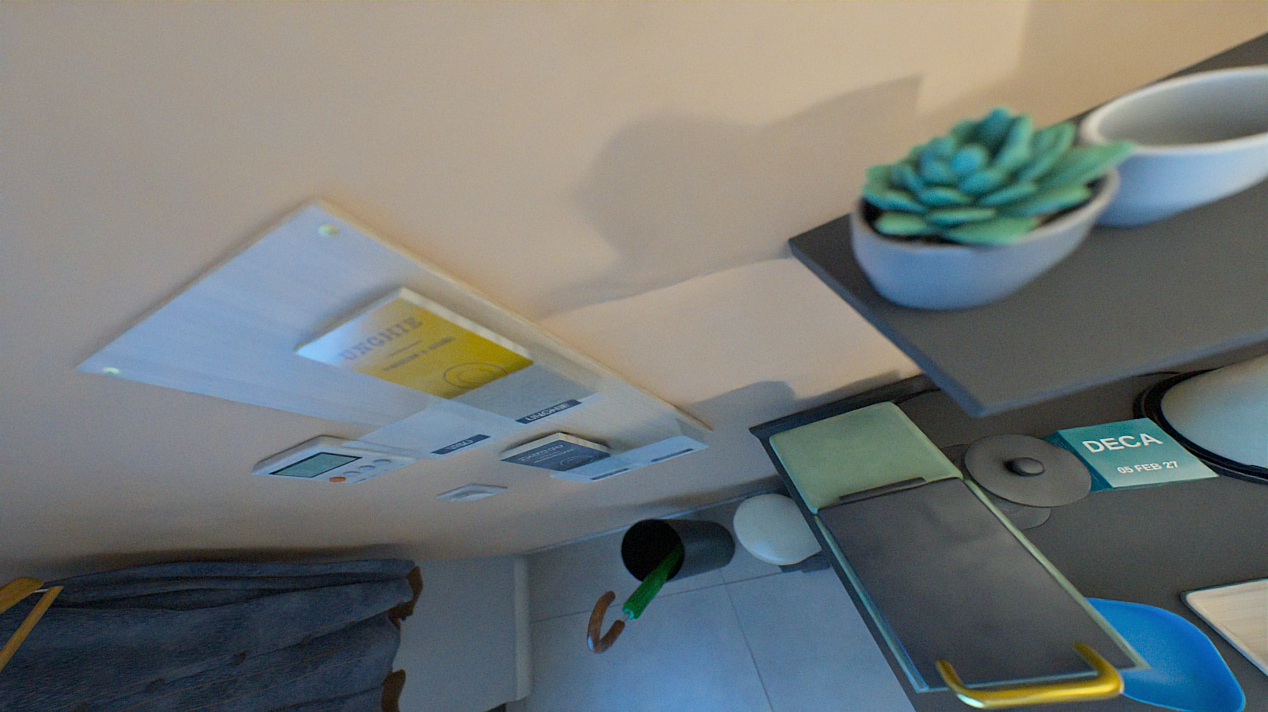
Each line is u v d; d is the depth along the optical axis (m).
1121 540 0.440
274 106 0.155
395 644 0.837
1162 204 0.156
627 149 0.197
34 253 0.187
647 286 0.294
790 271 0.311
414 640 1.173
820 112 0.200
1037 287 0.181
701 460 0.817
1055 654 0.262
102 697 0.527
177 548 0.657
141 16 0.127
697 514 1.488
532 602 1.573
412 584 1.025
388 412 0.367
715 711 1.128
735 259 0.286
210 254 0.204
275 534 0.696
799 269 0.311
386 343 0.251
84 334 0.234
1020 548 0.299
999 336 0.176
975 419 0.572
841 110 0.201
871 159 0.231
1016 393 0.160
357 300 0.238
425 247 0.226
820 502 0.388
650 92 0.176
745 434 0.706
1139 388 0.511
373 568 0.884
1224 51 0.210
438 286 0.241
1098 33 0.191
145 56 0.135
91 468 0.373
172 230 0.190
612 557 1.536
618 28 0.154
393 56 0.148
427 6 0.138
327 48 0.143
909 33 0.175
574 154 0.194
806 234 0.269
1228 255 0.156
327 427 0.390
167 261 0.203
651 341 0.364
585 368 0.364
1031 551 0.303
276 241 0.194
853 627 1.103
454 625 1.293
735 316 0.353
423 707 1.095
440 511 0.777
